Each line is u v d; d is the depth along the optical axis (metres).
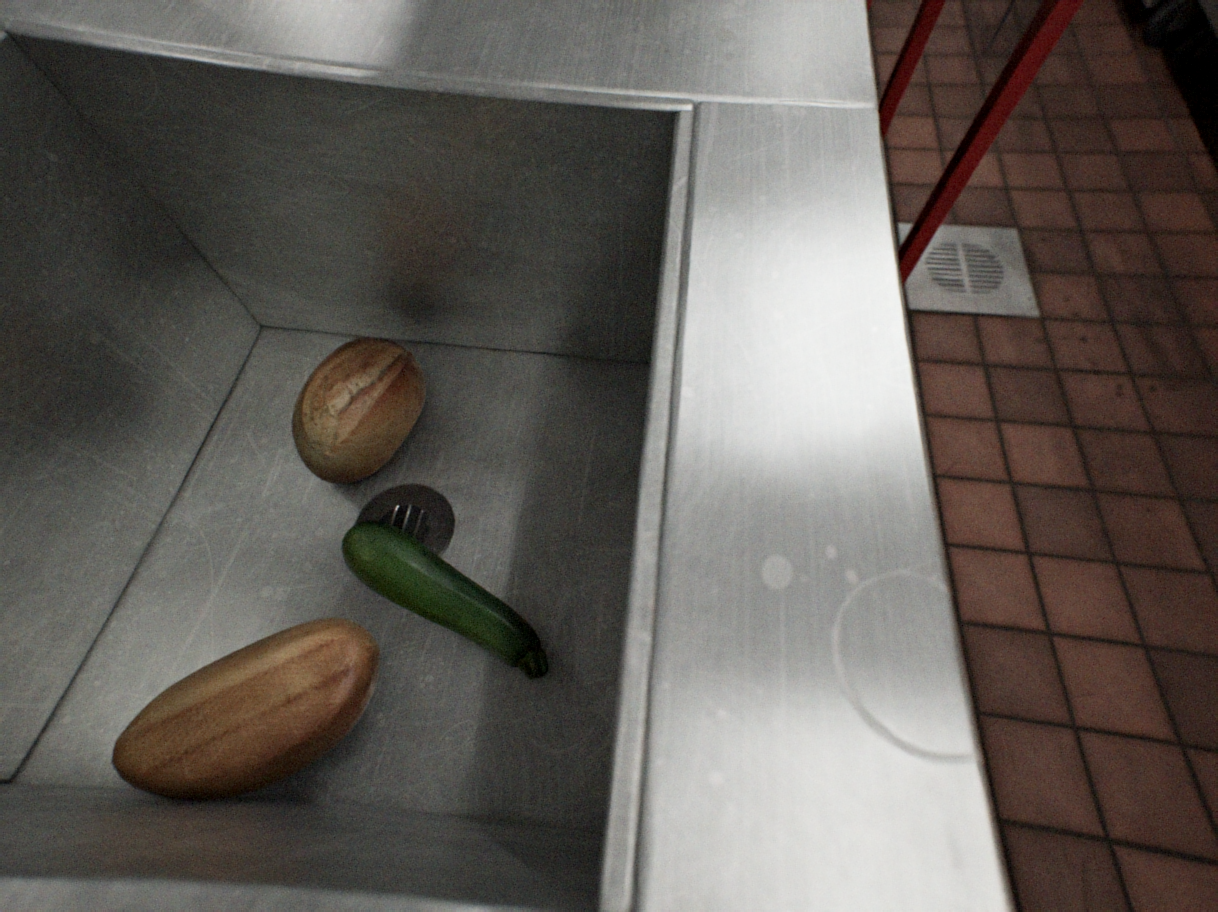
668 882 0.192
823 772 0.207
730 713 0.215
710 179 0.352
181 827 0.287
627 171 0.426
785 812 0.201
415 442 0.576
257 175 0.468
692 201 0.344
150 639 0.489
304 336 0.635
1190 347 1.423
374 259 0.532
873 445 0.268
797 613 0.232
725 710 0.215
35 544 0.435
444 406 0.595
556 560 0.520
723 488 0.257
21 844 0.238
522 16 0.429
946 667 0.223
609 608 0.501
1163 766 1.019
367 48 0.408
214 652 0.484
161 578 0.512
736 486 0.258
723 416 0.275
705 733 0.212
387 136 0.424
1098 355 1.414
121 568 0.502
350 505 0.544
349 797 0.437
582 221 0.469
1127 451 1.294
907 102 1.866
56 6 0.415
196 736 0.383
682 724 0.213
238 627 0.493
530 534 0.532
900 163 1.736
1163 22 1.897
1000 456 1.288
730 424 0.273
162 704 0.393
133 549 0.511
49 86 0.424
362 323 0.615
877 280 0.315
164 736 0.380
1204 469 1.275
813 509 0.253
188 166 0.470
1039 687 1.070
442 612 0.462
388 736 0.455
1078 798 0.994
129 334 0.488
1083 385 1.374
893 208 1.653
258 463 0.564
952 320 1.465
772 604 0.234
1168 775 1.014
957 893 0.192
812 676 0.221
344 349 0.532
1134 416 1.335
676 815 0.200
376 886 0.200
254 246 0.536
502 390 0.605
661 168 0.421
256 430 0.581
